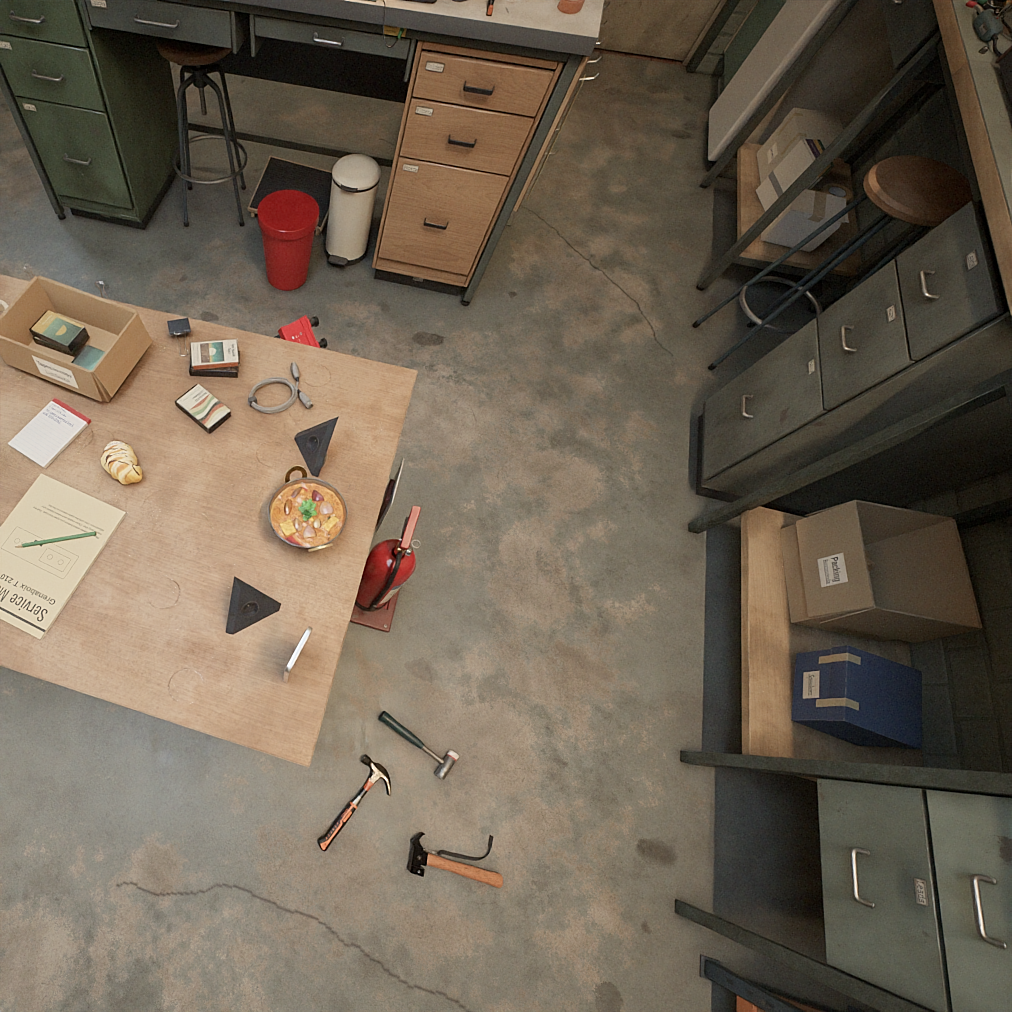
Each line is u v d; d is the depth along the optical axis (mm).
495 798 1409
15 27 1596
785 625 1373
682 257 2128
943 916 833
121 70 1753
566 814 1392
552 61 1310
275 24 1402
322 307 2055
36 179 2354
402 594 1621
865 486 1467
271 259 1960
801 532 1393
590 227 2198
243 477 862
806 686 1282
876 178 1378
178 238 2205
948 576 1241
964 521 1292
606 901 1319
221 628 769
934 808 884
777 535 1466
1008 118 1095
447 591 1623
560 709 1490
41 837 1388
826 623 1292
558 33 1235
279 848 1372
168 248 2184
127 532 828
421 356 1960
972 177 1126
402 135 1566
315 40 1388
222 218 2246
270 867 1356
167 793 1423
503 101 1404
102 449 885
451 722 1481
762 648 1352
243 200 2286
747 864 1345
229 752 1460
